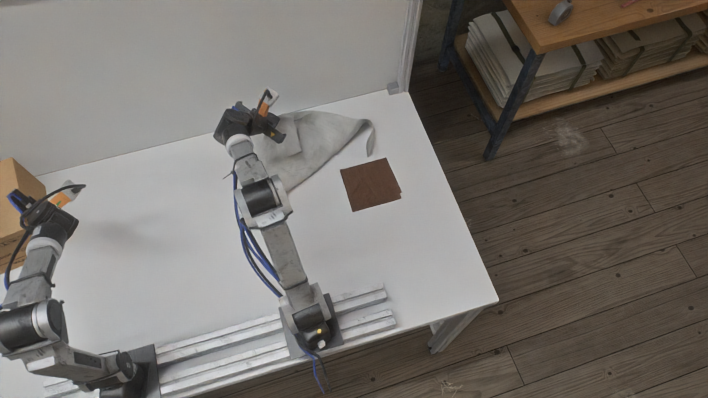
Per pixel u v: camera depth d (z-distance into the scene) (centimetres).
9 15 99.0
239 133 107.0
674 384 194.0
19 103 119.2
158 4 106.7
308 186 141.8
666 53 232.7
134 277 130.9
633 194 229.4
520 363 198.2
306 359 121.6
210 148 147.6
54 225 94.6
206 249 134.0
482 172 235.2
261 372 120.4
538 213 225.9
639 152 238.9
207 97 136.3
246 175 97.4
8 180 125.5
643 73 234.2
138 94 128.0
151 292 129.2
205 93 134.8
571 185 231.7
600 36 169.7
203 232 136.2
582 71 218.3
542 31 167.0
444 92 255.4
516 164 236.9
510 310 207.3
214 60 125.3
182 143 148.5
